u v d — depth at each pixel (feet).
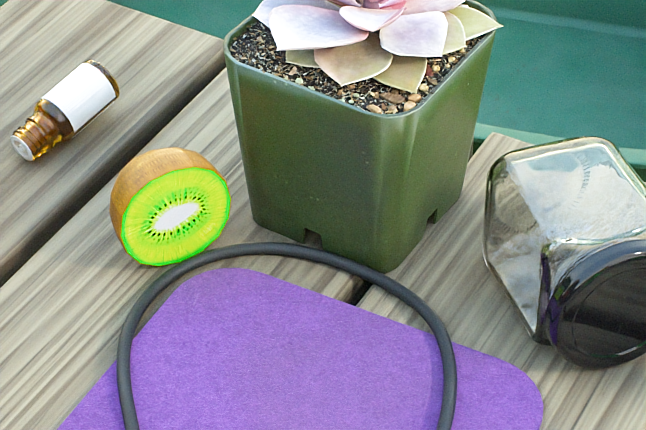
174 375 2.344
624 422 2.299
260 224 2.600
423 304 2.433
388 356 2.374
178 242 2.513
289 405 2.302
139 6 5.495
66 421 2.278
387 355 2.376
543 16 5.211
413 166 2.385
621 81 4.919
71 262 2.540
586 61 5.016
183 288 2.478
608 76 4.945
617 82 4.917
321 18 2.381
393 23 2.396
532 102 4.876
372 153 2.340
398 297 2.471
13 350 2.398
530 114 4.830
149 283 2.506
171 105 2.860
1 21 3.021
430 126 2.375
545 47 5.095
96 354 2.393
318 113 2.346
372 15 2.379
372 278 2.495
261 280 2.492
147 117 2.812
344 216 2.467
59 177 2.688
